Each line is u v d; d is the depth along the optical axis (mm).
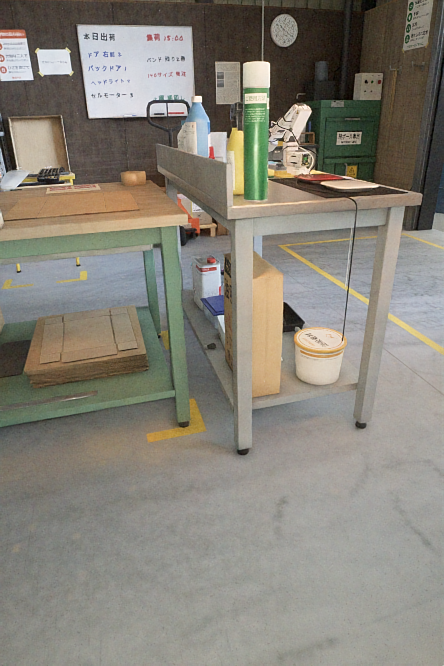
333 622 973
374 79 4442
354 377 1579
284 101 4780
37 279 3213
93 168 4536
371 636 942
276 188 1330
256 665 897
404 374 1920
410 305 2619
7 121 4137
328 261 3453
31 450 1521
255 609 1006
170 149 1736
